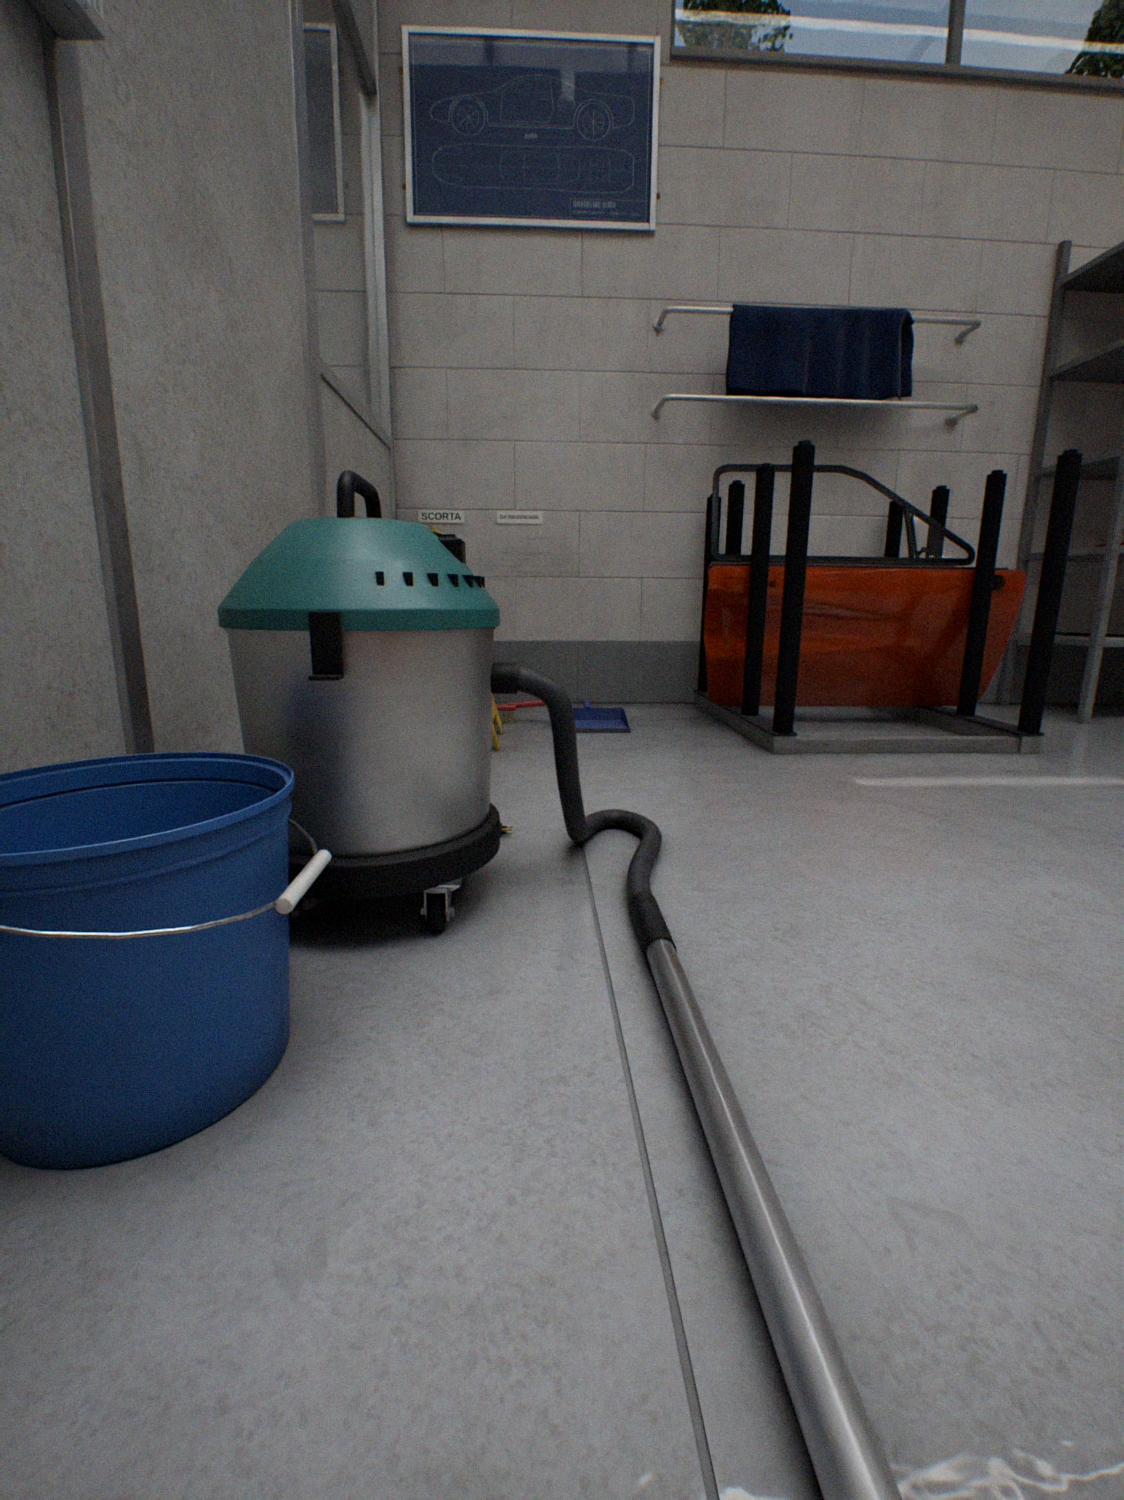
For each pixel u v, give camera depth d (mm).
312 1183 460
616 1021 648
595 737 2000
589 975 725
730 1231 427
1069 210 2360
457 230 2290
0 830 564
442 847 789
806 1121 520
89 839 628
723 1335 364
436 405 2410
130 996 446
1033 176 2331
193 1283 389
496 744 1799
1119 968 739
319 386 1571
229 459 1127
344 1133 505
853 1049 605
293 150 1403
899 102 2262
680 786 1475
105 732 797
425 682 734
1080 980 715
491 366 2390
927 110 2271
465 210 2269
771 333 2275
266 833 513
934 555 2248
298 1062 583
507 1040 616
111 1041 447
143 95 856
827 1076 570
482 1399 333
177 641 963
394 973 726
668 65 2210
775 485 2526
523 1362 350
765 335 2278
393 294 2323
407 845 767
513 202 2271
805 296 2386
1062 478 1677
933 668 2174
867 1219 435
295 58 1382
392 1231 425
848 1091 552
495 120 2214
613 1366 349
